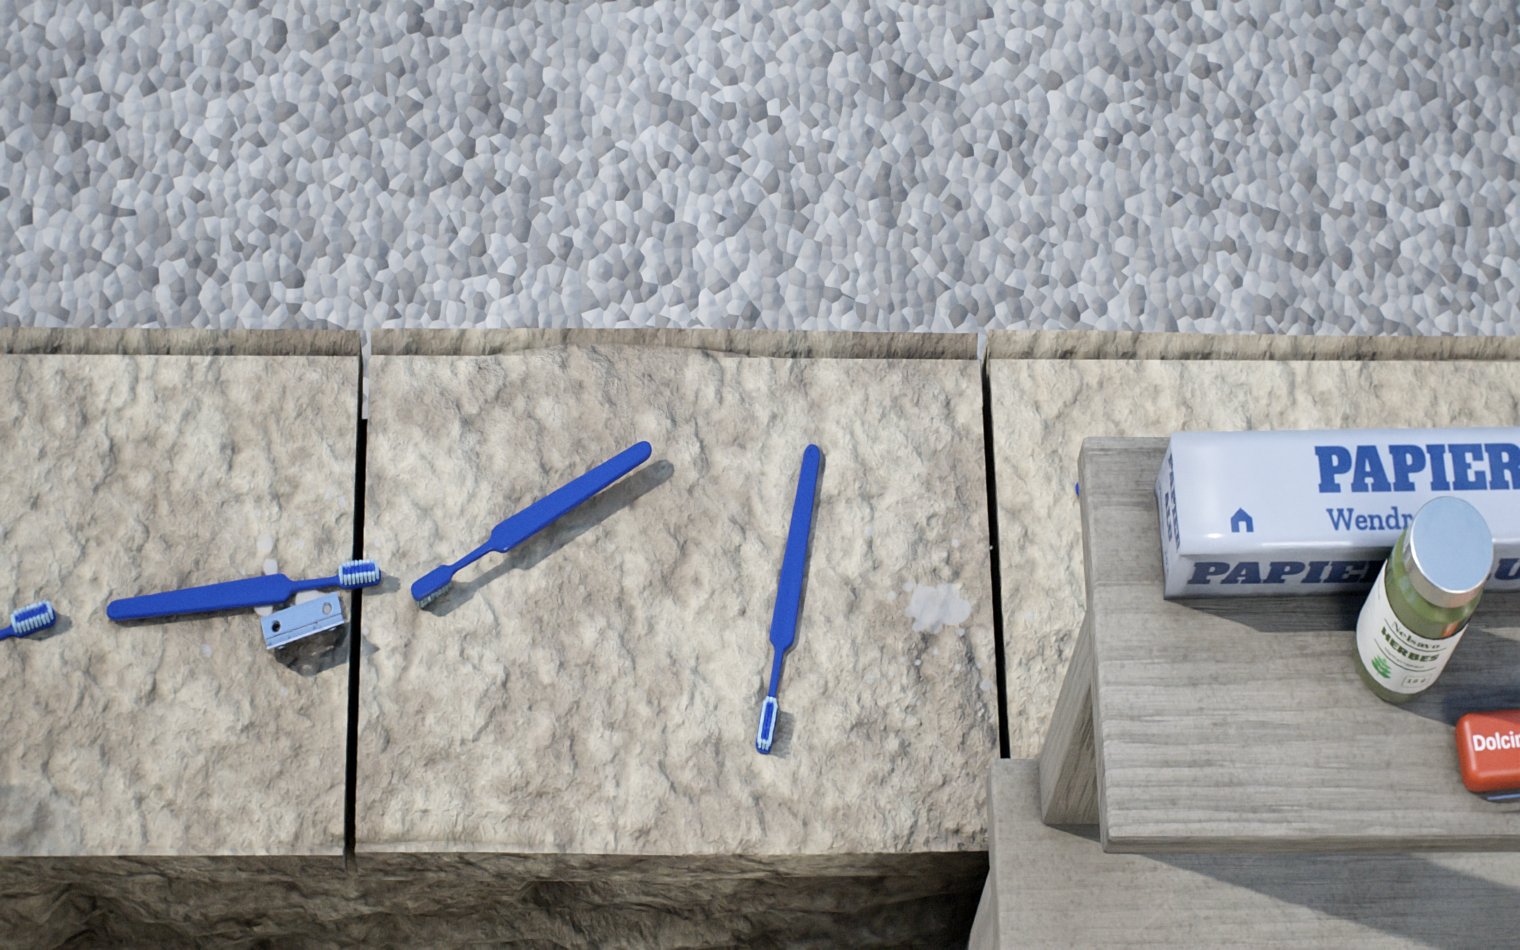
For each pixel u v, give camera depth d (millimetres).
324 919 2036
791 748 1962
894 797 1954
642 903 2068
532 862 1942
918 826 1948
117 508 1996
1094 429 2059
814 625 1995
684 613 1992
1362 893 1756
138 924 2091
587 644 1979
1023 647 1999
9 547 1981
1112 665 1405
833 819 1946
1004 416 2059
